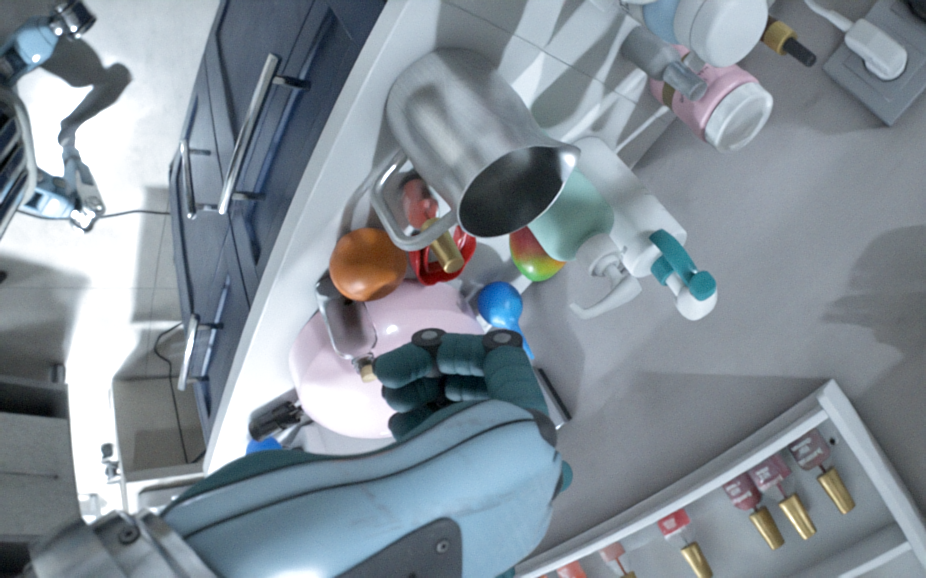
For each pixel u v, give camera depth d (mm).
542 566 536
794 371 398
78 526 60
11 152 517
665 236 353
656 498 485
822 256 380
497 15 290
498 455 99
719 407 451
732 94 343
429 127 272
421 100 277
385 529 84
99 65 742
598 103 402
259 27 534
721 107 349
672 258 344
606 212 343
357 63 297
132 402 1452
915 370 317
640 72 391
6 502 869
